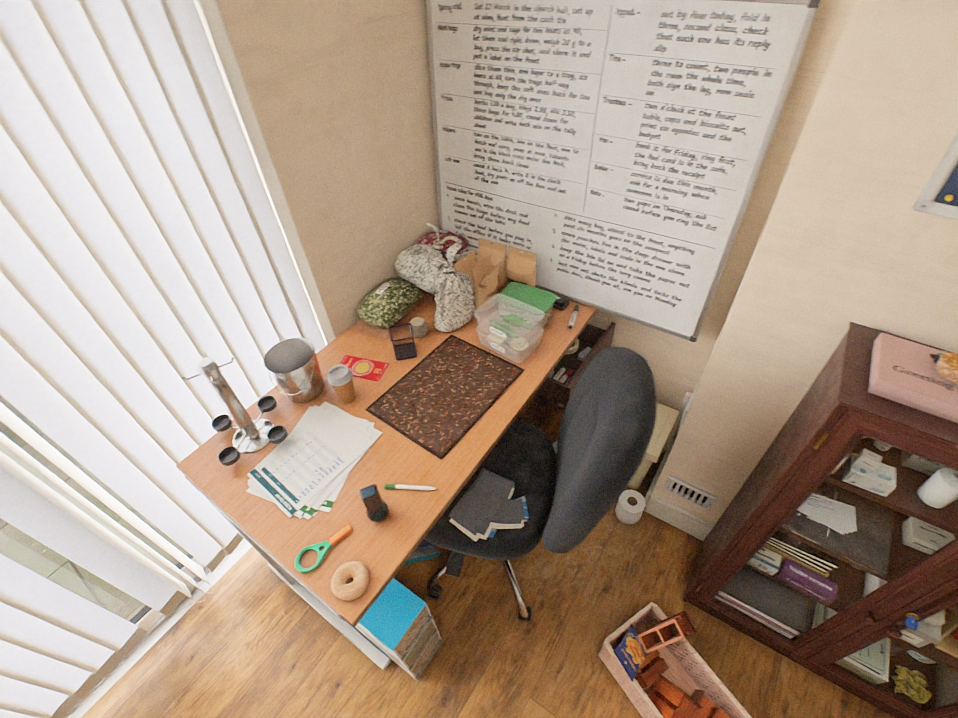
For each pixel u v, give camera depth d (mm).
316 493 1211
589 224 1532
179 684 1524
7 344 953
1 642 1145
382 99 1465
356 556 1089
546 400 2036
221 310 1348
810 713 1368
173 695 1501
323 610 1641
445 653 1559
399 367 1540
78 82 885
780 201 938
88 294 1044
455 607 1665
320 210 1428
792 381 1170
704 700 1292
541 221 1633
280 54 1142
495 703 1448
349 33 1278
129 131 996
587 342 1860
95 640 1370
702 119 1180
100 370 1124
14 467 1046
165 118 1047
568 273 1688
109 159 987
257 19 1064
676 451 1583
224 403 1226
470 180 1712
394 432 1347
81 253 1009
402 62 1474
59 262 974
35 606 1183
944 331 902
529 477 1438
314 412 1415
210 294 1300
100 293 1068
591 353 1648
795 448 1013
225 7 999
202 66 1067
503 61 1397
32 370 1008
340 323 1689
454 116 1601
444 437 1318
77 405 1105
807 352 1101
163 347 1238
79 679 1376
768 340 1141
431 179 1813
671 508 1768
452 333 1648
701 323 1489
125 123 984
